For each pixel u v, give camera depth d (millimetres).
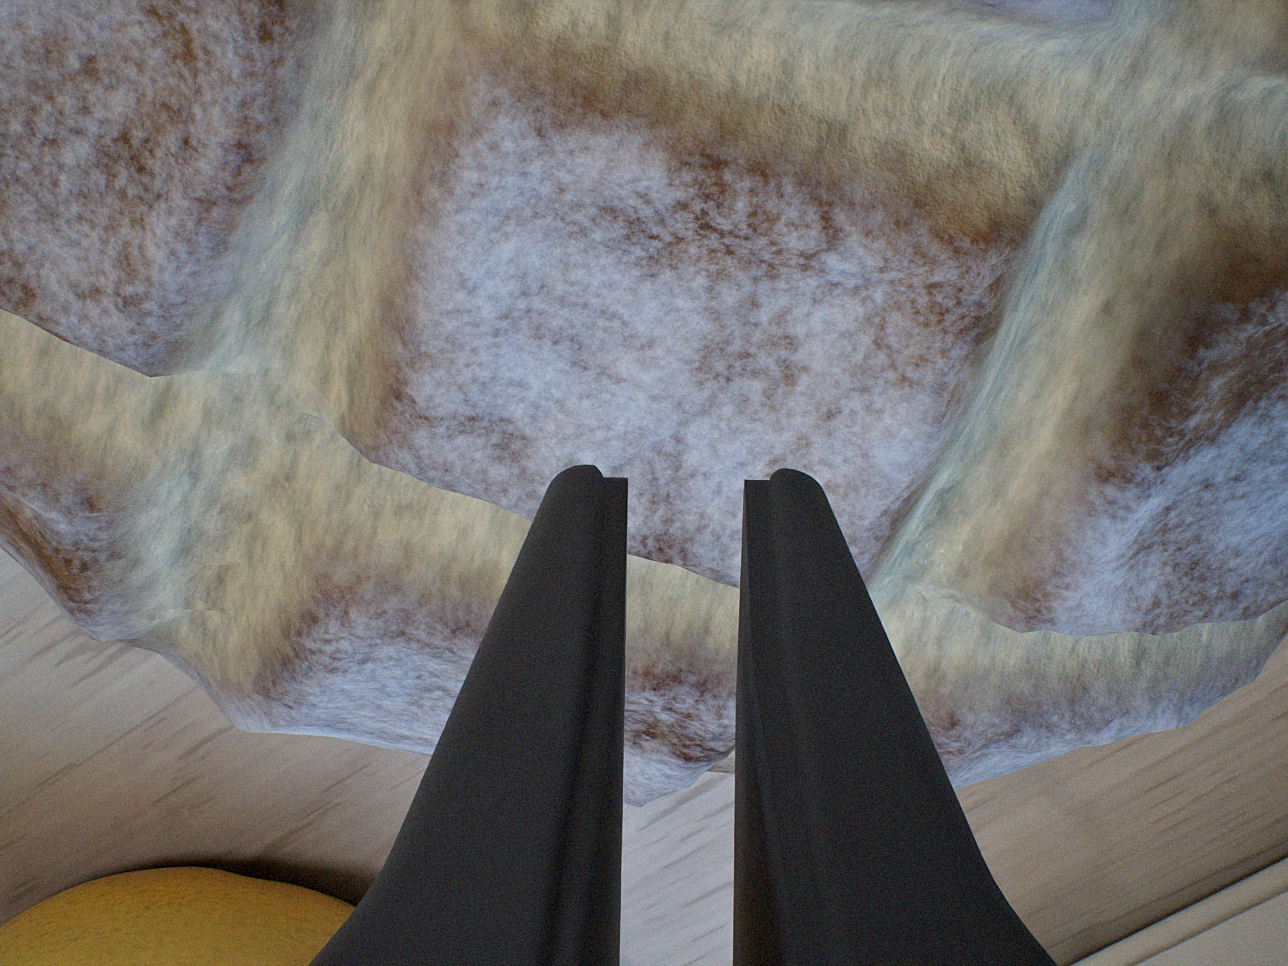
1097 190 171
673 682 193
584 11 160
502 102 159
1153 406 175
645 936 377
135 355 176
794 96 162
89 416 190
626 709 200
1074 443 179
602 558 113
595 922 99
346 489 191
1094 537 182
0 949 349
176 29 162
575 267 168
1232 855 363
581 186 163
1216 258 169
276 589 199
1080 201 170
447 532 191
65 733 343
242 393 188
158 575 204
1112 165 170
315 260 176
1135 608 190
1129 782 350
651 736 203
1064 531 182
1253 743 345
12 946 348
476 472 178
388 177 168
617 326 171
